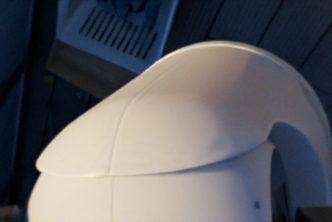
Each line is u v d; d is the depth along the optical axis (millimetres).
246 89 162
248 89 163
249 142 132
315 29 1705
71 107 2386
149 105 137
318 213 139
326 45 1733
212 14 1793
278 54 1819
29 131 2625
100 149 129
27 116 2542
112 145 128
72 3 1775
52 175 138
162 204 122
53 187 135
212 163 128
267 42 1800
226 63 183
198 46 213
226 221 122
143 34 1852
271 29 1758
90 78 2189
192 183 124
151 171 122
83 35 1813
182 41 1916
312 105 199
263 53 209
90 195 126
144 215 121
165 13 1850
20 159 2834
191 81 156
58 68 2163
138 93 147
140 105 138
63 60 2181
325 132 201
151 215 121
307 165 173
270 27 1754
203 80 159
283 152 172
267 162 136
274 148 146
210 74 166
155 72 176
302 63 1813
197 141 127
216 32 1839
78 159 130
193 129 130
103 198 125
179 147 126
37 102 2441
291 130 164
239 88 160
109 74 2151
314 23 1691
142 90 150
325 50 1747
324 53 1757
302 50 1776
